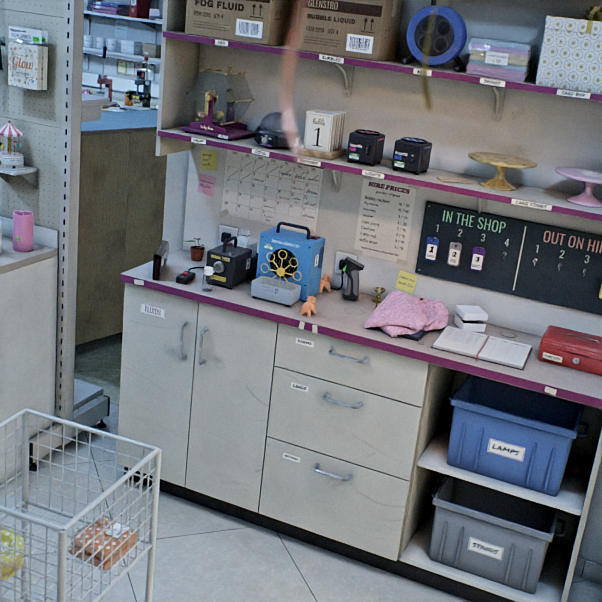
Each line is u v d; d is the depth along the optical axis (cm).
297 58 326.8
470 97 305.3
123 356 341.5
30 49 321.8
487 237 314.1
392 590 315.2
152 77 765.9
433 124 312.8
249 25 304.8
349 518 318.9
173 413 338.8
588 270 303.0
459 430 299.1
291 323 305.6
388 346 293.1
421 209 322.5
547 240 305.9
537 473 292.4
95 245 451.7
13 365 340.9
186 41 331.6
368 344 295.9
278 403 318.6
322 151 309.4
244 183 348.6
